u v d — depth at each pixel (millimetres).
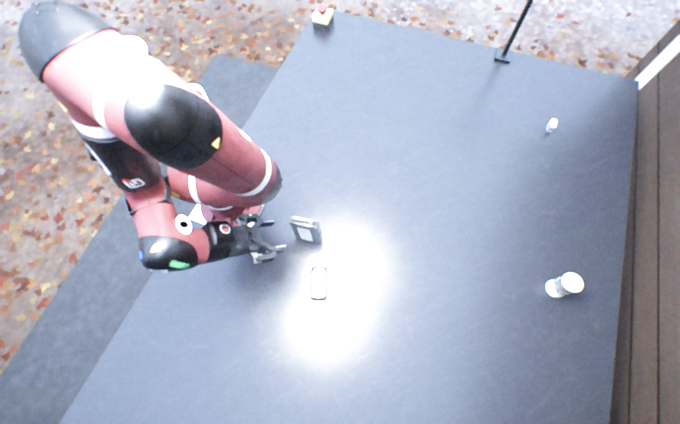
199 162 467
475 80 1323
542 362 919
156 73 393
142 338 999
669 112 1274
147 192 720
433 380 915
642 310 1108
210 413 912
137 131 385
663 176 1202
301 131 1269
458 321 972
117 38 408
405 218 1107
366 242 1081
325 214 1128
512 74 1325
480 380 909
